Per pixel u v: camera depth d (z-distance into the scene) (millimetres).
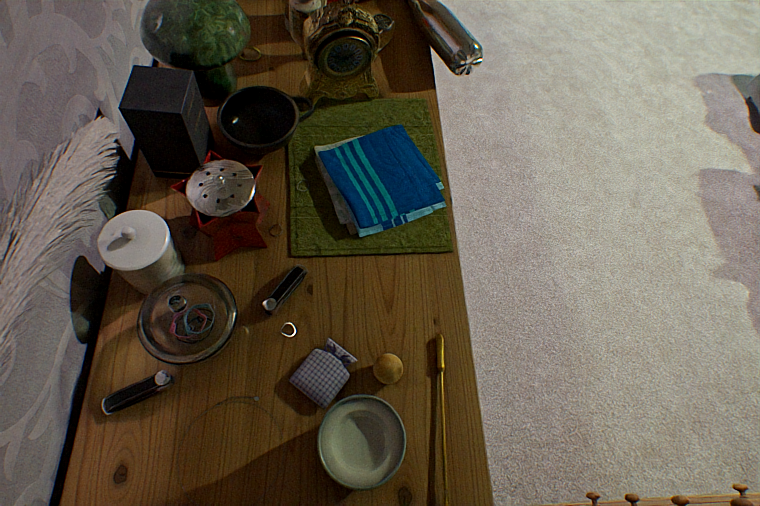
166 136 660
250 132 792
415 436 617
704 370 1708
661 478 1522
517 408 1573
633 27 2572
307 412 616
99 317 680
